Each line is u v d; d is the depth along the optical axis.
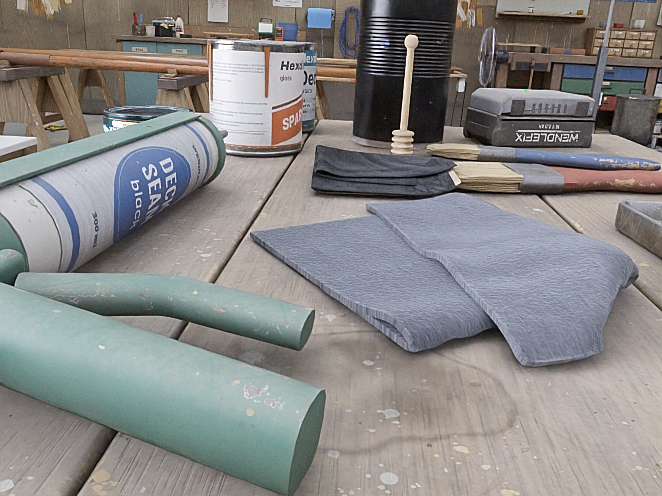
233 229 0.336
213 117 0.542
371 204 0.379
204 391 0.139
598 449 0.165
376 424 0.171
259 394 0.138
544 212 0.400
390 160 0.494
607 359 0.213
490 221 0.334
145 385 0.143
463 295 0.240
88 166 0.262
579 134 0.661
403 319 0.211
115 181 0.271
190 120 0.387
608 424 0.176
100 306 0.191
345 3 6.026
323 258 0.284
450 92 6.266
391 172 0.452
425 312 0.218
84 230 0.241
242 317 0.192
